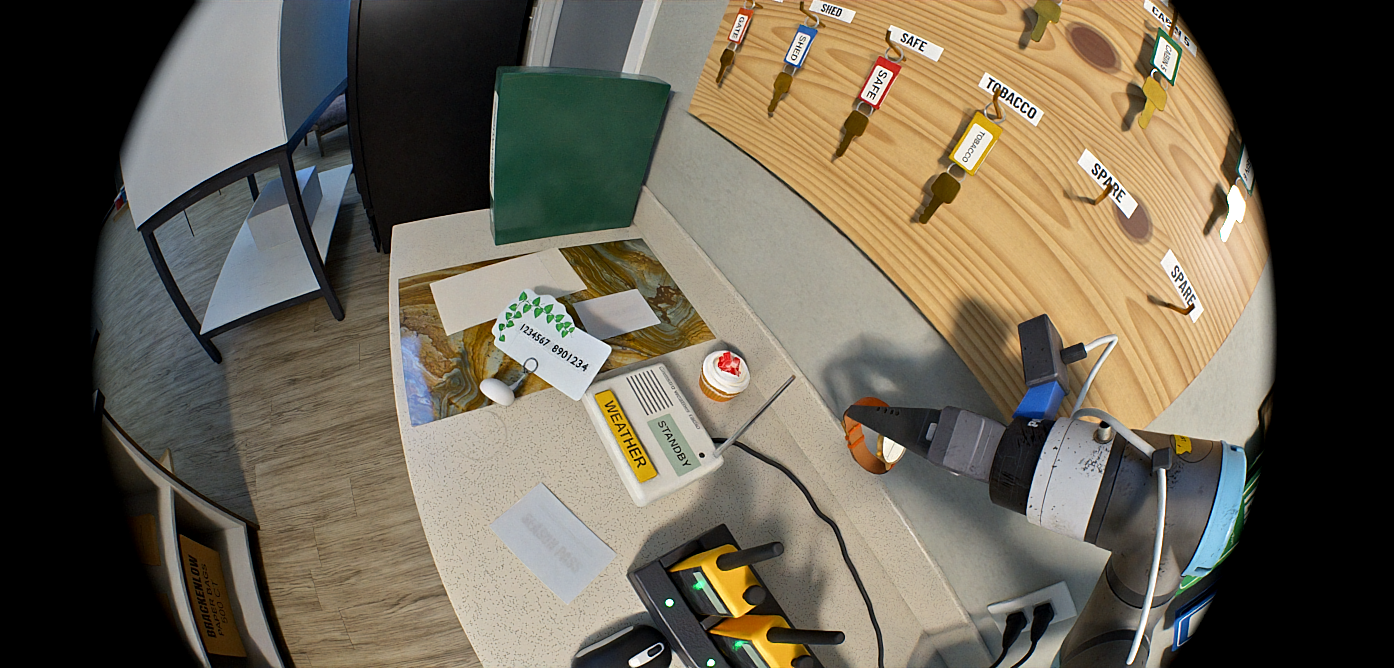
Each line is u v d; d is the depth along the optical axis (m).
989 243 0.223
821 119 0.320
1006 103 0.168
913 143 0.252
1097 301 0.149
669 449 0.376
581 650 0.238
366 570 0.692
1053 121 0.140
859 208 0.319
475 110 1.240
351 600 0.595
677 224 0.592
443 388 0.368
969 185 0.223
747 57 0.364
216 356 0.689
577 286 0.536
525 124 0.412
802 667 0.171
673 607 0.259
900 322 0.332
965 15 0.155
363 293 1.323
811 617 0.317
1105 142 0.106
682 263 0.599
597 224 0.633
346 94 1.182
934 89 0.215
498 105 0.370
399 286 0.430
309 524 0.669
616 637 0.248
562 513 0.329
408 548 0.812
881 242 0.310
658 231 0.635
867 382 0.380
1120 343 0.133
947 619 0.285
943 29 0.179
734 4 0.344
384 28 0.694
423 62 0.923
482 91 1.188
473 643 0.212
